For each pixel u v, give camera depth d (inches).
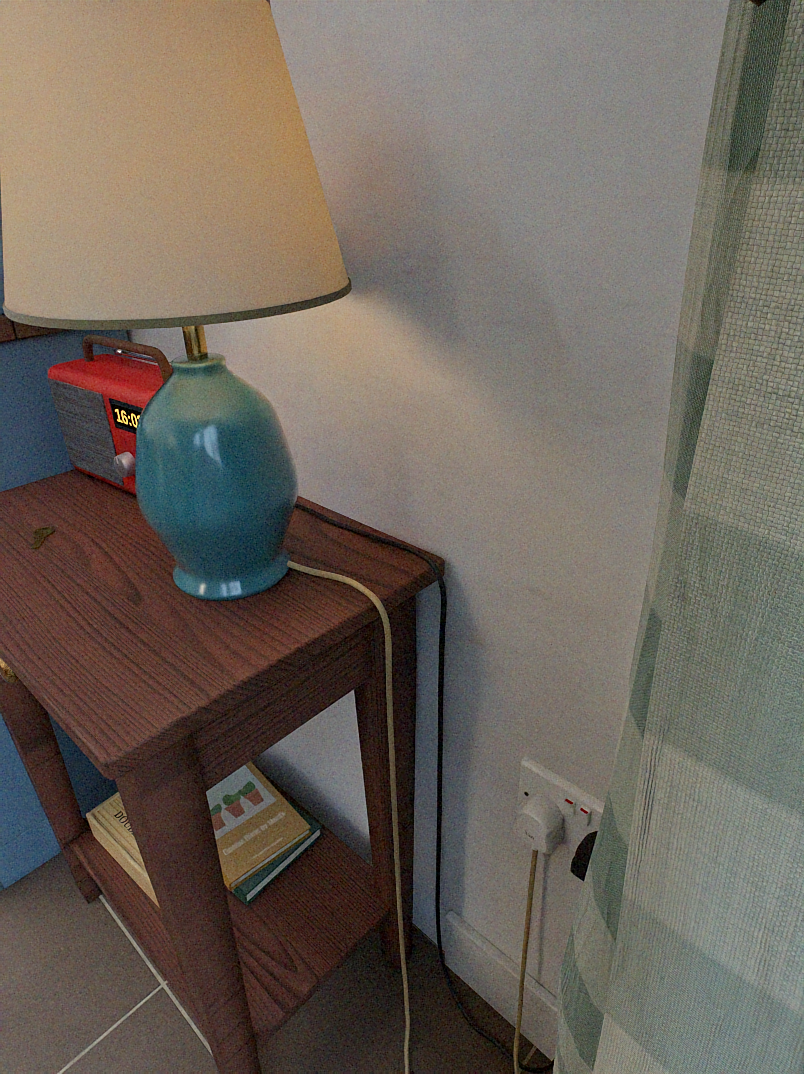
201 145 16.77
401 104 21.38
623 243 18.22
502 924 35.21
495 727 29.62
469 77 19.50
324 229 20.11
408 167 22.07
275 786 44.80
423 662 31.54
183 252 17.15
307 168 19.43
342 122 23.25
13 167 17.44
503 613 26.65
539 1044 35.95
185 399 22.27
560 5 17.13
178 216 16.92
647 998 6.06
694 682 4.57
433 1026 37.38
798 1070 5.10
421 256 23.02
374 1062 35.96
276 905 37.55
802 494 3.65
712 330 7.12
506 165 19.70
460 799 33.63
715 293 6.97
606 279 18.90
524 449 23.01
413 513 28.17
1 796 42.96
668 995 5.83
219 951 26.51
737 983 5.21
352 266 25.41
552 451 22.25
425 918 41.07
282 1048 36.65
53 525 31.12
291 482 24.55
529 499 23.66
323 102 23.50
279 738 25.84
